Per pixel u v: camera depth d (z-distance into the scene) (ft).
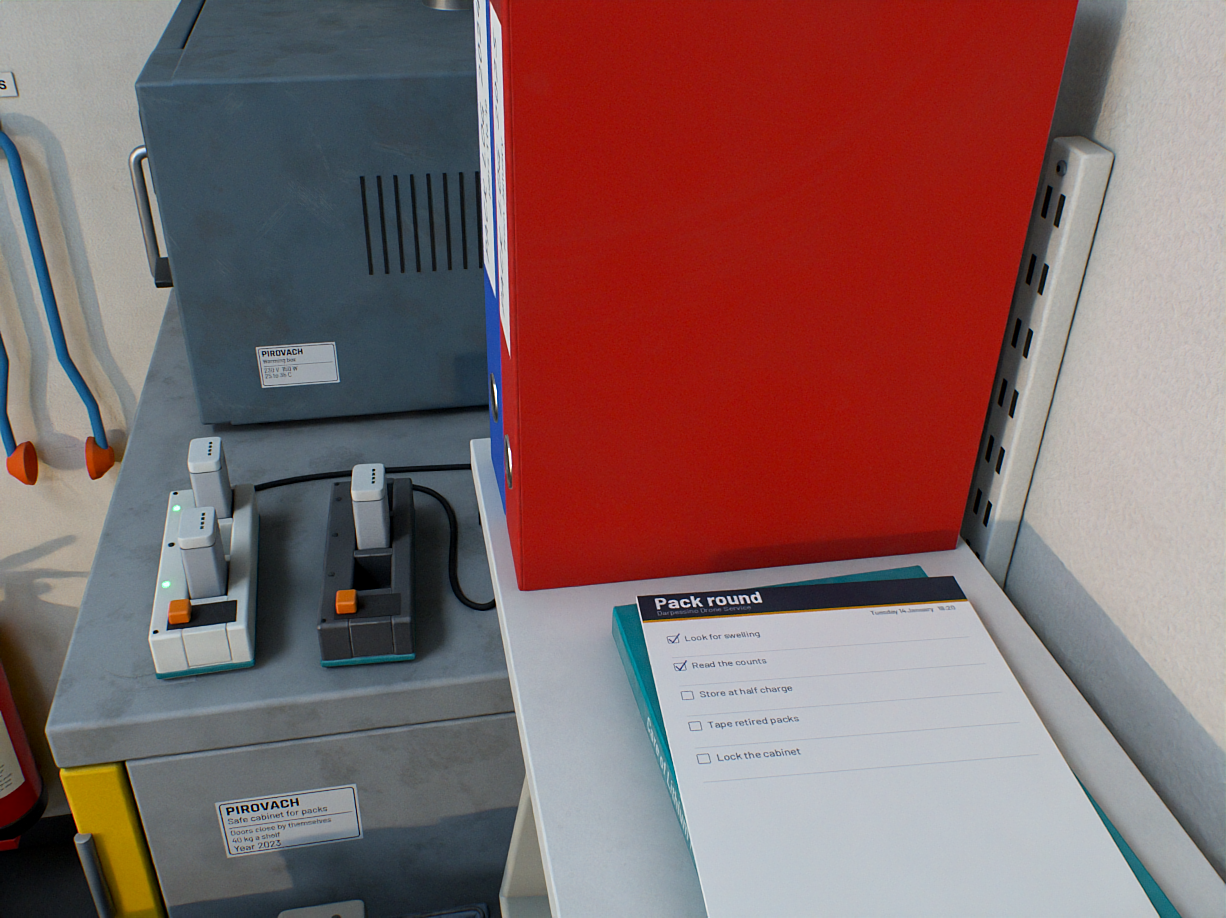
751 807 1.373
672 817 1.433
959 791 1.400
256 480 3.389
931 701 1.528
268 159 3.172
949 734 1.479
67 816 7.030
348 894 3.022
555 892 1.339
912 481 1.817
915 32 1.438
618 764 1.504
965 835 1.345
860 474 1.792
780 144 1.484
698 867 1.300
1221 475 1.446
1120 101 1.577
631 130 1.440
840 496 1.808
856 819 1.361
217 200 3.204
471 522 3.234
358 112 3.153
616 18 1.366
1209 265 1.434
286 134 3.147
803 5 1.396
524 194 1.459
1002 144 1.540
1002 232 1.610
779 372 1.667
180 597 2.723
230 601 2.712
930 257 1.611
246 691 2.659
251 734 2.670
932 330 1.675
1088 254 1.668
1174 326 1.508
